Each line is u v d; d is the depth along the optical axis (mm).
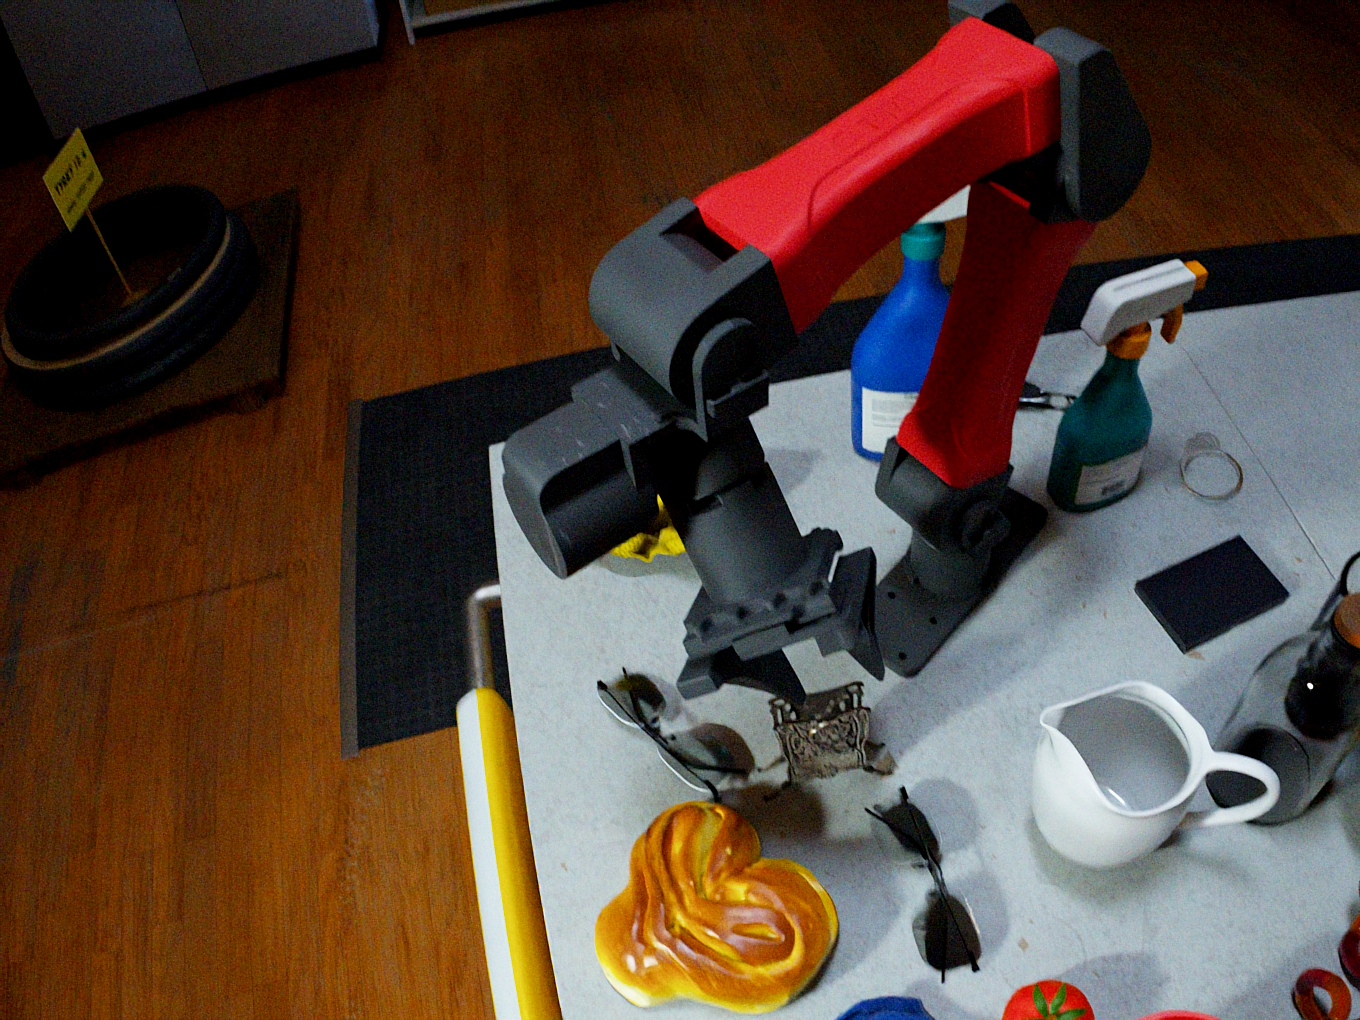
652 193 2576
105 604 1726
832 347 2270
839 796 727
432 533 1892
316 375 2119
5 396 1893
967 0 493
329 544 1860
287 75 2884
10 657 1629
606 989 632
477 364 2168
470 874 1529
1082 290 2461
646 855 649
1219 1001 664
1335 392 1019
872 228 471
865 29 3212
